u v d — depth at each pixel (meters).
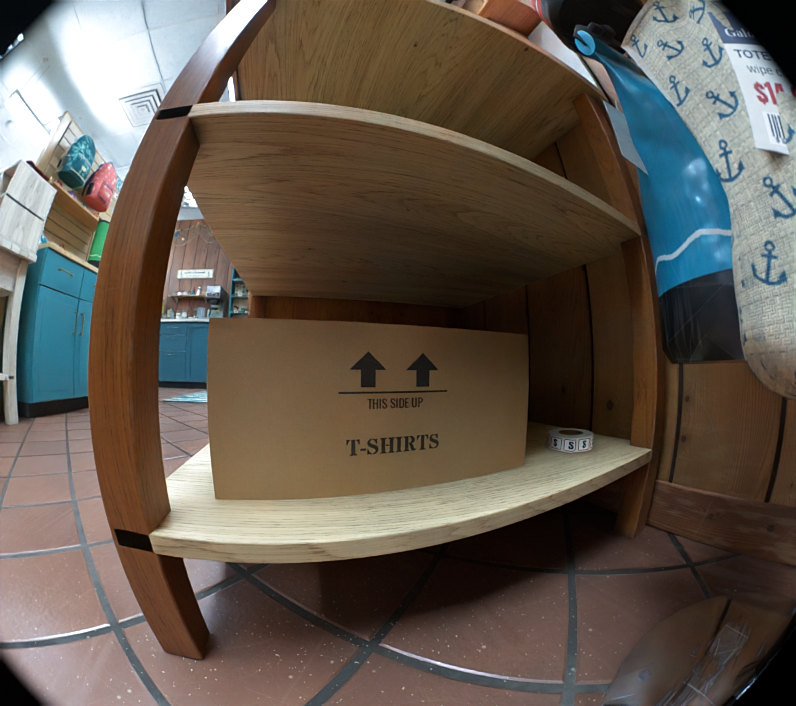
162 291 0.190
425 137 0.221
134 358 0.153
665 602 0.152
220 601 0.234
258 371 0.245
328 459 0.261
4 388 0.494
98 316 0.140
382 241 0.465
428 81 0.413
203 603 0.221
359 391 0.273
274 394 0.248
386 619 0.246
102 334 0.142
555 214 0.331
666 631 0.106
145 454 0.160
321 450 0.260
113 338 0.145
